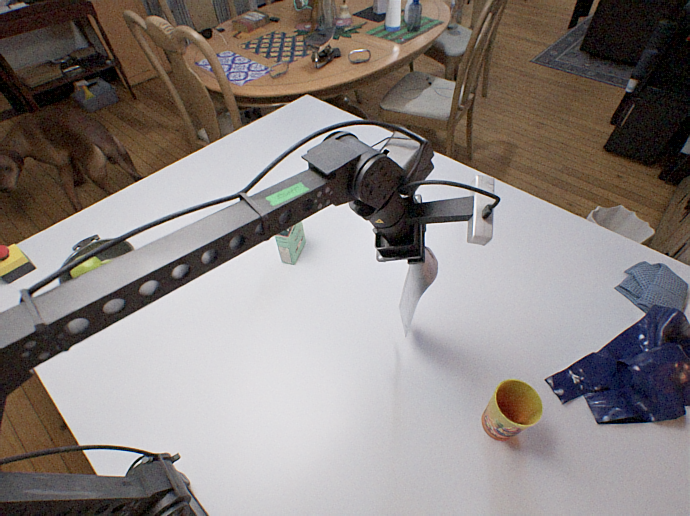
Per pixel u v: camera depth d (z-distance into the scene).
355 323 0.882
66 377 0.806
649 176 2.414
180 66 1.538
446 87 2.214
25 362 0.260
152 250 0.307
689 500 0.648
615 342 0.839
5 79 2.815
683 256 1.319
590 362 0.795
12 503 0.325
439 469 0.684
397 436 0.721
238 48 1.941
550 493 0.657
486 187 0.481
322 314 0.899
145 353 0.839
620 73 3.338
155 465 0.527
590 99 3.063
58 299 0.270
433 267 0.626
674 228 1.720
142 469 0.507
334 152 0.396
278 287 0.952
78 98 2.989
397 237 0.542
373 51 1.893
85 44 3.122
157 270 0.295
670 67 2.176
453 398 0.766
